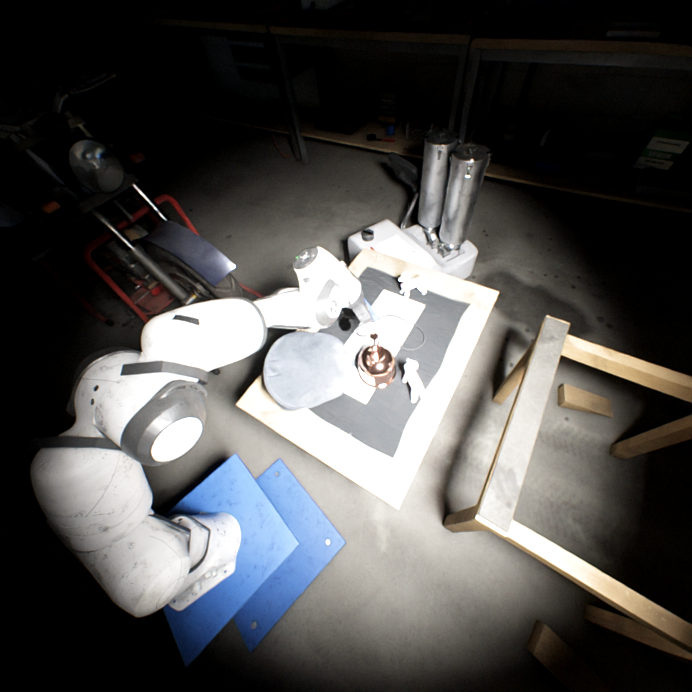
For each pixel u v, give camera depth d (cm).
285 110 252.7
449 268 166.8
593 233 198.8
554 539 113.7
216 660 104.6
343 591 111.0
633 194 176.2
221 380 164.3
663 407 135.9
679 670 93.8
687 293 167.1
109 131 364.9
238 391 159.7
